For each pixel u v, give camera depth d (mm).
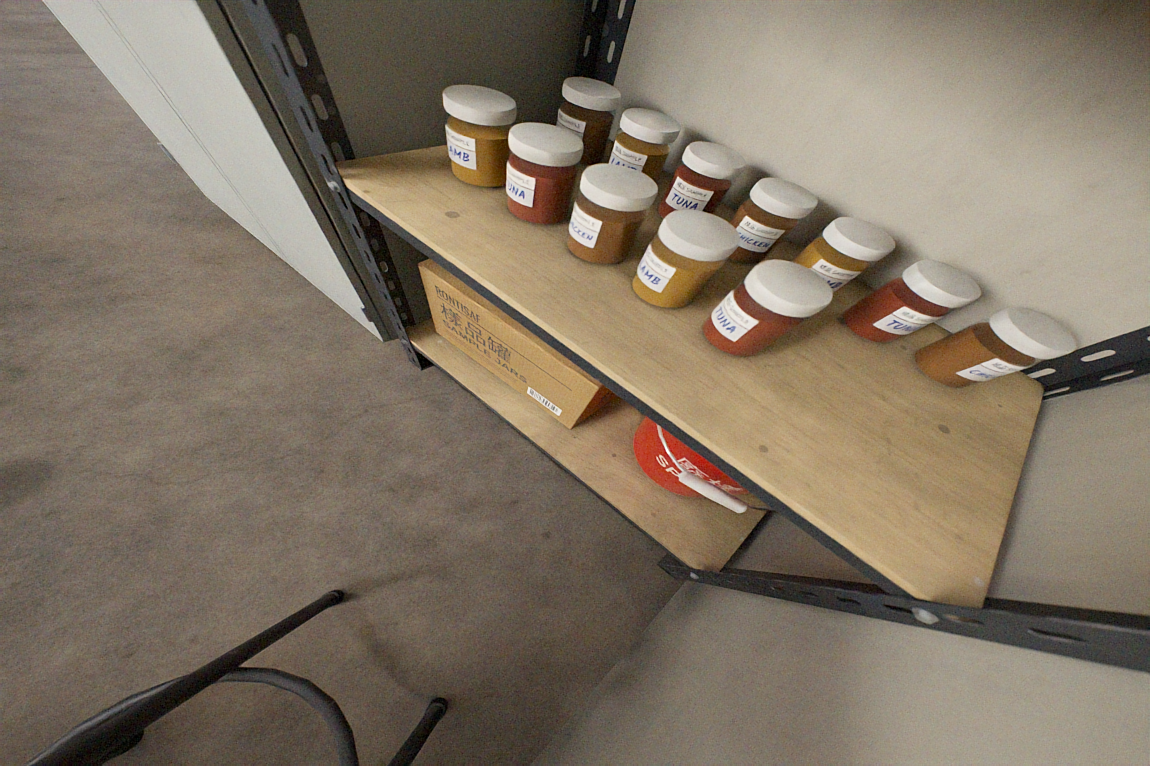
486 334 602
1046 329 349
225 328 805
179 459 652
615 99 451
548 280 379
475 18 419
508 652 596
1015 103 329
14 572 532
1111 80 294
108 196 938
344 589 598
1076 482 341
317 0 332
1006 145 349
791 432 334
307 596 584
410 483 707
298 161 426
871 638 344
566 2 466
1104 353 406
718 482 506
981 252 411
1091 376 418
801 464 316
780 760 303
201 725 489
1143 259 345
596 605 658
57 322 739
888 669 309
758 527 701
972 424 389
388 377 819
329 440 720
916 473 337
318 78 349
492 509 711
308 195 462
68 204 900
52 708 472
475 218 410
